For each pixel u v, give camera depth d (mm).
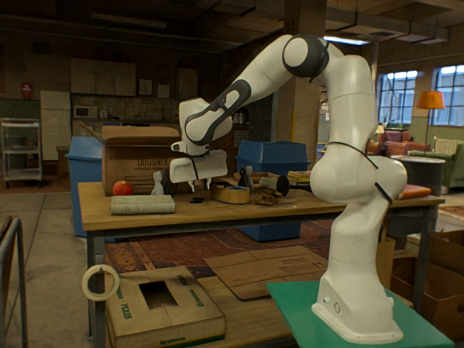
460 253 2150
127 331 1319
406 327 888
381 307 844
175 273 1818
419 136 9515
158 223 1194
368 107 876
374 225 886
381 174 873
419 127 9508
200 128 1125
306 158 3326
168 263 2743
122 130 1748
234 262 2201
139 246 3073
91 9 8341
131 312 1446
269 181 1709
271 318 1628
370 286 875
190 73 9091
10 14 7601
